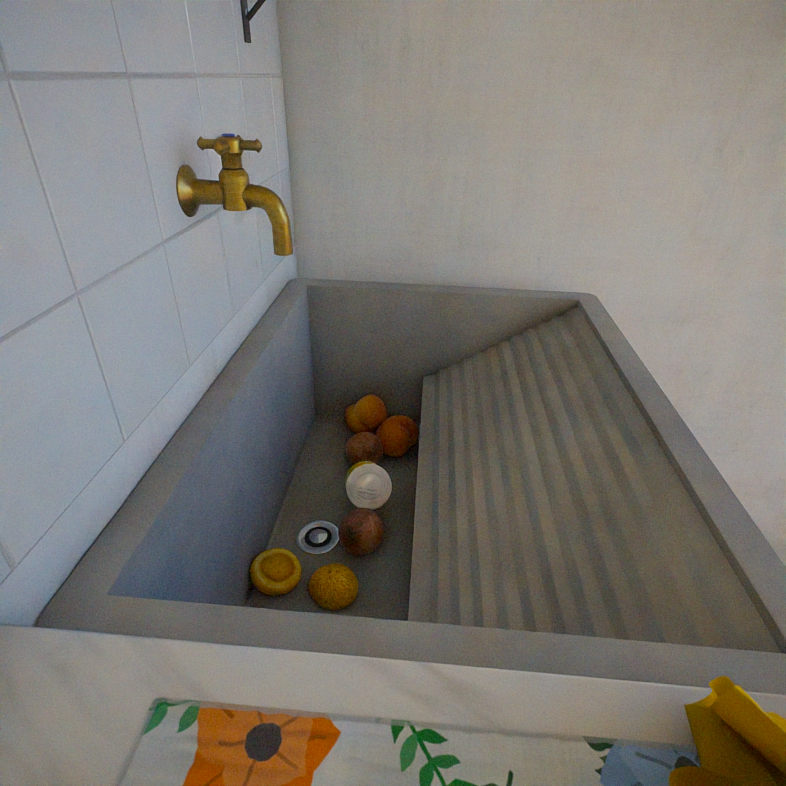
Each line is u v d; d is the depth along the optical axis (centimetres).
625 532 54.6
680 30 82.6
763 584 43.1
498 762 28.7
